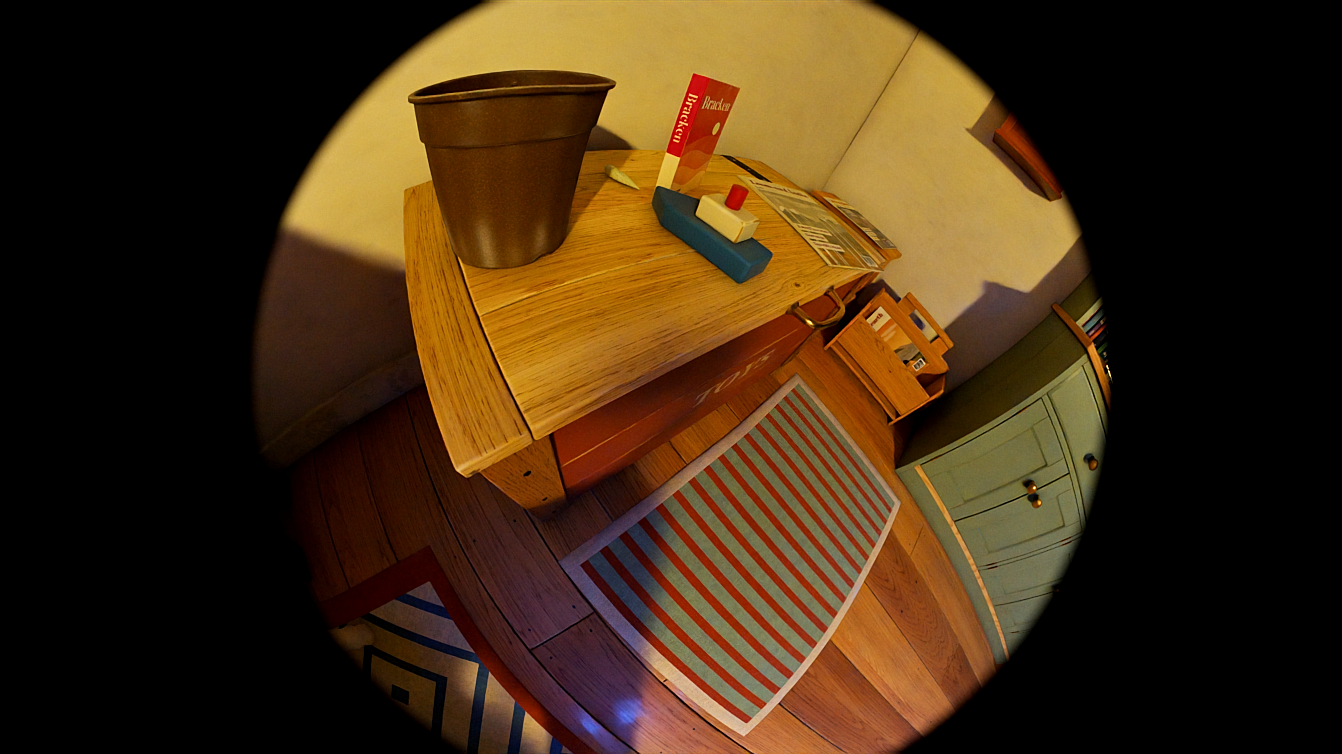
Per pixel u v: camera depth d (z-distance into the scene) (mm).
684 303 268
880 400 985
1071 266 361
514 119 118
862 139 797
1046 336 477
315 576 243
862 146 815
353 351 382
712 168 507
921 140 627
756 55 383
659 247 304
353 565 320
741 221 272
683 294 274
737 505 677
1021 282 570
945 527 758
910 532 777
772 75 449
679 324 253
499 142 127
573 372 202
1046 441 409
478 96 92
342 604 252
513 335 202
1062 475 360
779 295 323
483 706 279
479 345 189
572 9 180
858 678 482
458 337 186
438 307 192
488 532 493
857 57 437
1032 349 532
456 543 456
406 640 293
